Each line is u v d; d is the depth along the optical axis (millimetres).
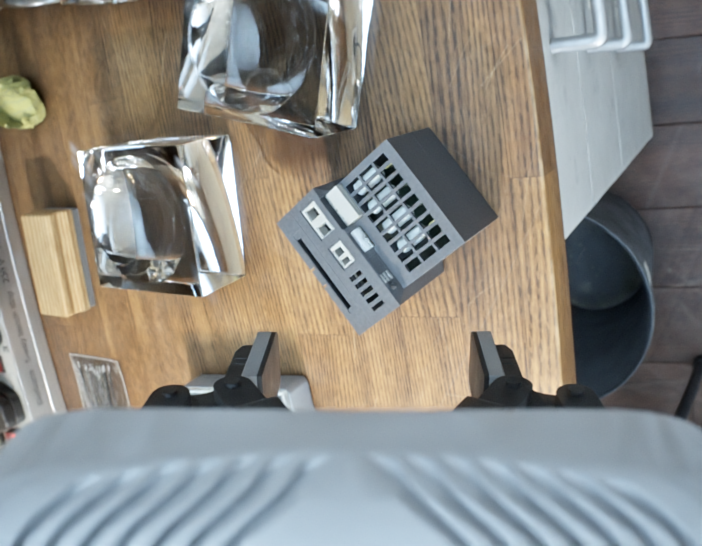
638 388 1153
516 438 73
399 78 415
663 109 1015
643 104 899
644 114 902
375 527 65
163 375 584
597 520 67
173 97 497
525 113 386
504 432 74
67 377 653
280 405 194
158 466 70
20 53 563
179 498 67
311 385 512
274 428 76
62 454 72
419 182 365
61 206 588
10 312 615
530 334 422
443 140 413
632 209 1054
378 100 425
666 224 1060
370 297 423
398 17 404
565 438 73
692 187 1026
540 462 69
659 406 1144
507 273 418
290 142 462
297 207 394
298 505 66
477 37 386
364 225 387
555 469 68
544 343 419
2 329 613
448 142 412
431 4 393
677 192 1039
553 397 214
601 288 1134
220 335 540
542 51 403
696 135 1002
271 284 503
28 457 72
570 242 1138
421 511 66
